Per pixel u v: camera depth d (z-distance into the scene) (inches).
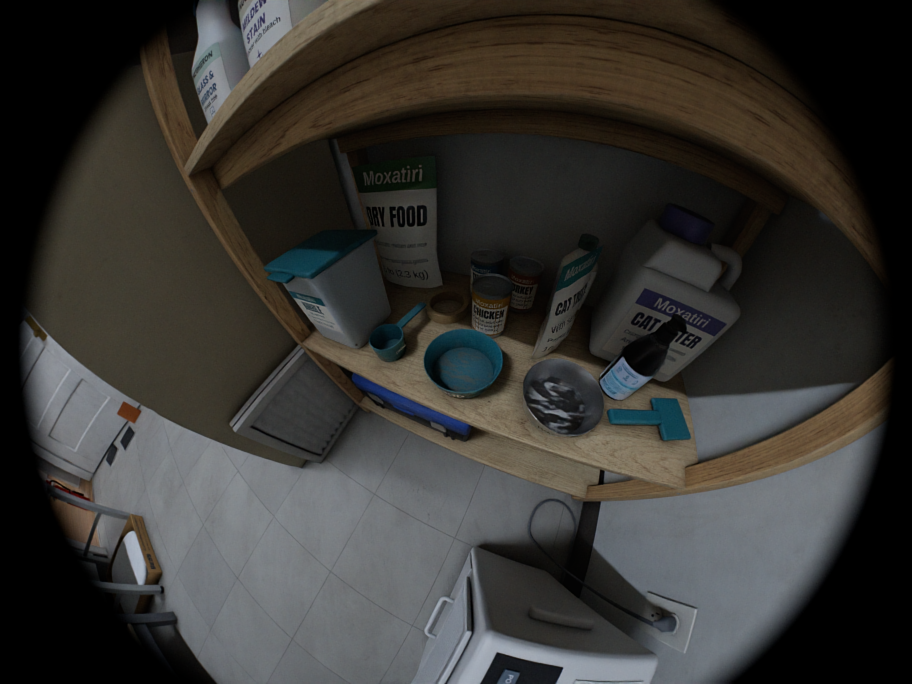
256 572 14.48
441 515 21.85
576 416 11.87
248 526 18.32
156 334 8.01
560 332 13.27
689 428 10.33
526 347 15.85
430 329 17.46
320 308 12.86
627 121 6.58
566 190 12.87
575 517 20.39
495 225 17.49
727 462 6.05
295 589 14.29
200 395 11.85
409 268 19.55
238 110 2.66
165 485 18.35
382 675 8.65
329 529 19.99
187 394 10.76
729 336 9.33
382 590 15.78
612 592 9.55
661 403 10.97
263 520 19.34
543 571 15.48
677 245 7.26
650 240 9.09
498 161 13.23
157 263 7.07
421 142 13.86
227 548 15.44
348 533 19.93
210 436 12.85
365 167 14.14
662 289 8.79
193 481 20.49
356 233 12.98
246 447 16.65
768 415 5.28
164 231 6.84
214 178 6.72
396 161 13.16
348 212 21.49
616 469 9.62
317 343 16.96
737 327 8.69
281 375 17.80
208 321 11.71
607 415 11.84
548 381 13.64
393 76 2.69
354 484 24.09
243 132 4.30
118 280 4.84
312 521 20.38
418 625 13.28
